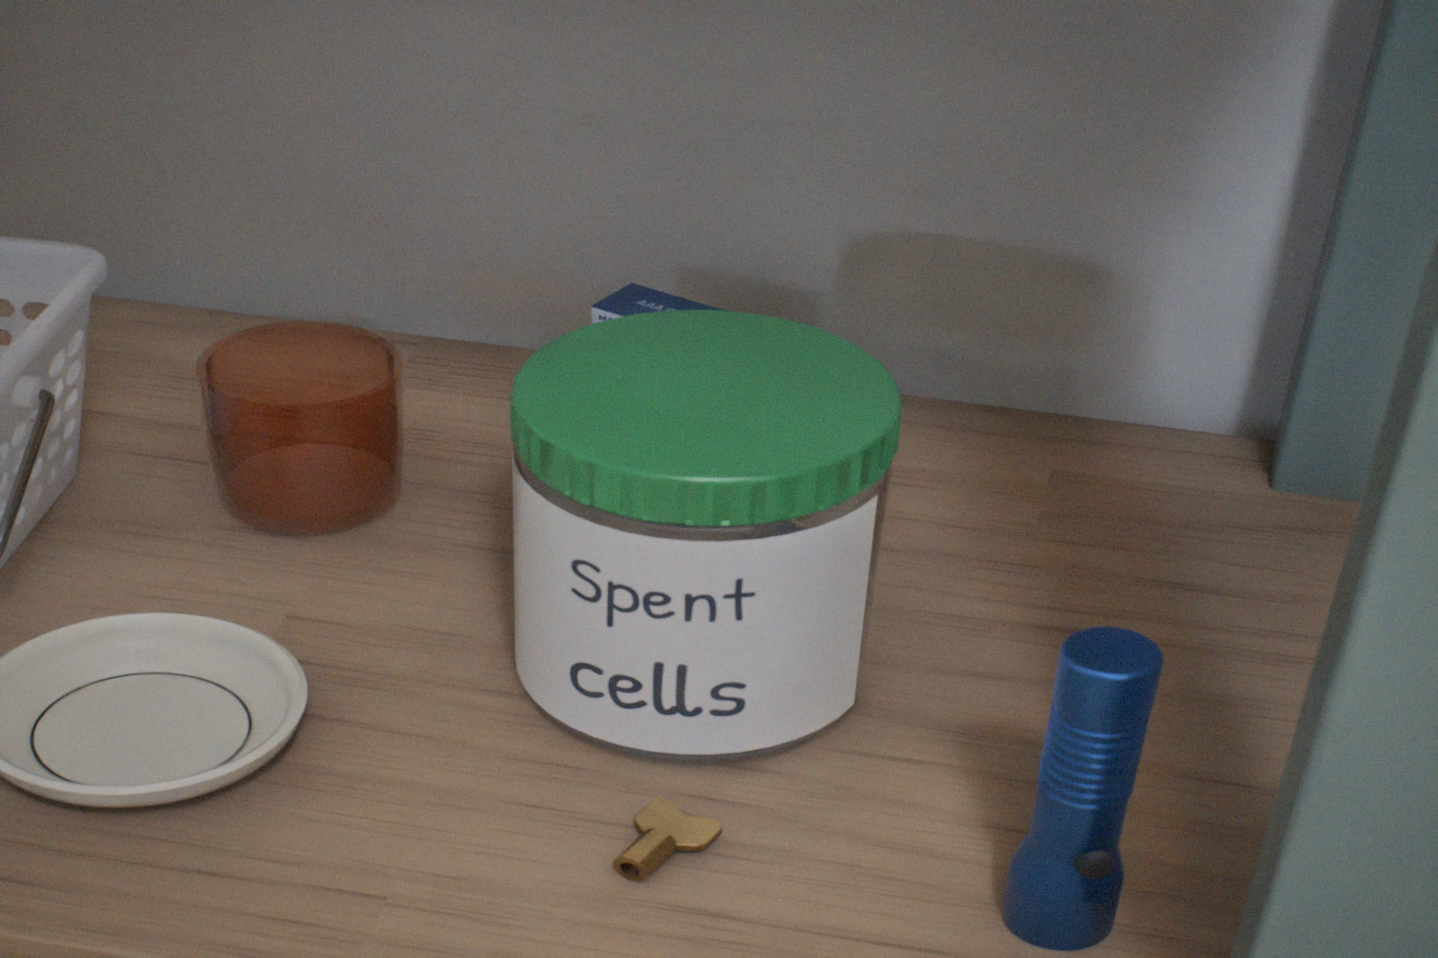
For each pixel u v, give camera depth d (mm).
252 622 753
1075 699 583
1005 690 734
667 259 893
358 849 663
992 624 763
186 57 879
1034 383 896
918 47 817
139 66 886
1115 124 820
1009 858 668
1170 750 711
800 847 669
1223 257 845
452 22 847
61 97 902
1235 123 811
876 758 704
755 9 820
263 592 767
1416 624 466
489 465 836
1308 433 819
